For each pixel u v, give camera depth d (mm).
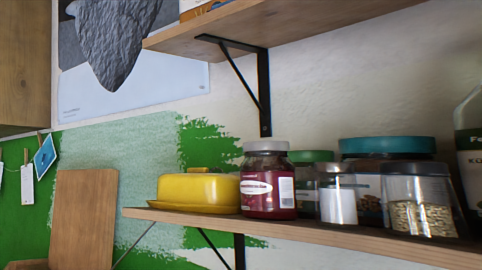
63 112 1344
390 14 607
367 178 525
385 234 460
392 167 452
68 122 1316
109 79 1133
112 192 972
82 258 1018
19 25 1387
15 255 1614
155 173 969
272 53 734
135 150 1033
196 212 666
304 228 487
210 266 825
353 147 542
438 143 563
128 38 1067
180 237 895
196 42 708
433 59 573
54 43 1427
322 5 564
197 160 865
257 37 682
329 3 559
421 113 574
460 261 399
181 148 904
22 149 1608
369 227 519
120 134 1087
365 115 615
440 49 570
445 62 566
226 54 699
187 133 892
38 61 1411
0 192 1779
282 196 553
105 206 972
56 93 1396
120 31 1098
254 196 568
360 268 615
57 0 1424
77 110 1273
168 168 934
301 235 489
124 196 1061
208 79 849
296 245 683
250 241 753
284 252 699
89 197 1034
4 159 1760
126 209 759
